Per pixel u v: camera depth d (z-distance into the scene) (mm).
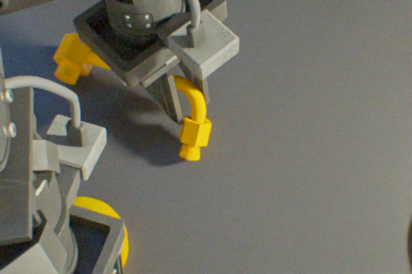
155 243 478
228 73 525
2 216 206
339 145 513
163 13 387
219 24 366
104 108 508
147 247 477
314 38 541
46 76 513
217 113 514
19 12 528
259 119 515
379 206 500
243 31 538
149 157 499
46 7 532
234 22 540
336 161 509
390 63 539
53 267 205
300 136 513
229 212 490
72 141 344
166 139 504
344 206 498
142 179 493
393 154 514
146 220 483
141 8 375
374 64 538
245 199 494
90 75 516
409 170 511
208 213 488
